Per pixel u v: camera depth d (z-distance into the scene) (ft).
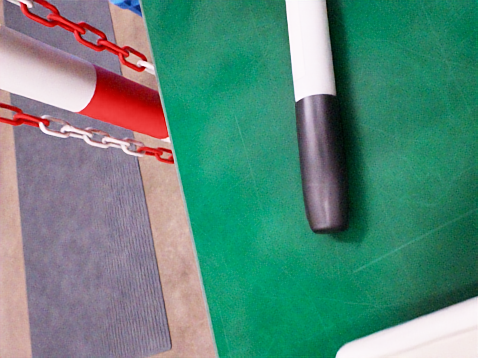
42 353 4.945
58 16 1.510
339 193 0.517
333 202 0.513
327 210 0.513
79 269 4.805
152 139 4.496
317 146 0.529
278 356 0.573
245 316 0.609
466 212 0.476
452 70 0.506
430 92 0.516
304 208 0.583
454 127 0.495
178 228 4.118
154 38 0.803
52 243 5.147
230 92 0.685
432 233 0.492
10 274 5.562
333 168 0.522
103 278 4.569
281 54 0.641
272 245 0.602
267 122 0.637
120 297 4.388
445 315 0.325
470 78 0.494
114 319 4.388
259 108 0.649
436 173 0.499
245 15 0.691
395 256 0.510
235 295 0.624
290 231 0.590
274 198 0.612
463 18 0.508
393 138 0.532
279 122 0.626
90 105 1.748
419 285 0.491
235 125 0.669
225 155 0.672
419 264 0.494
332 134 0.533
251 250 0.620
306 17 0.568
